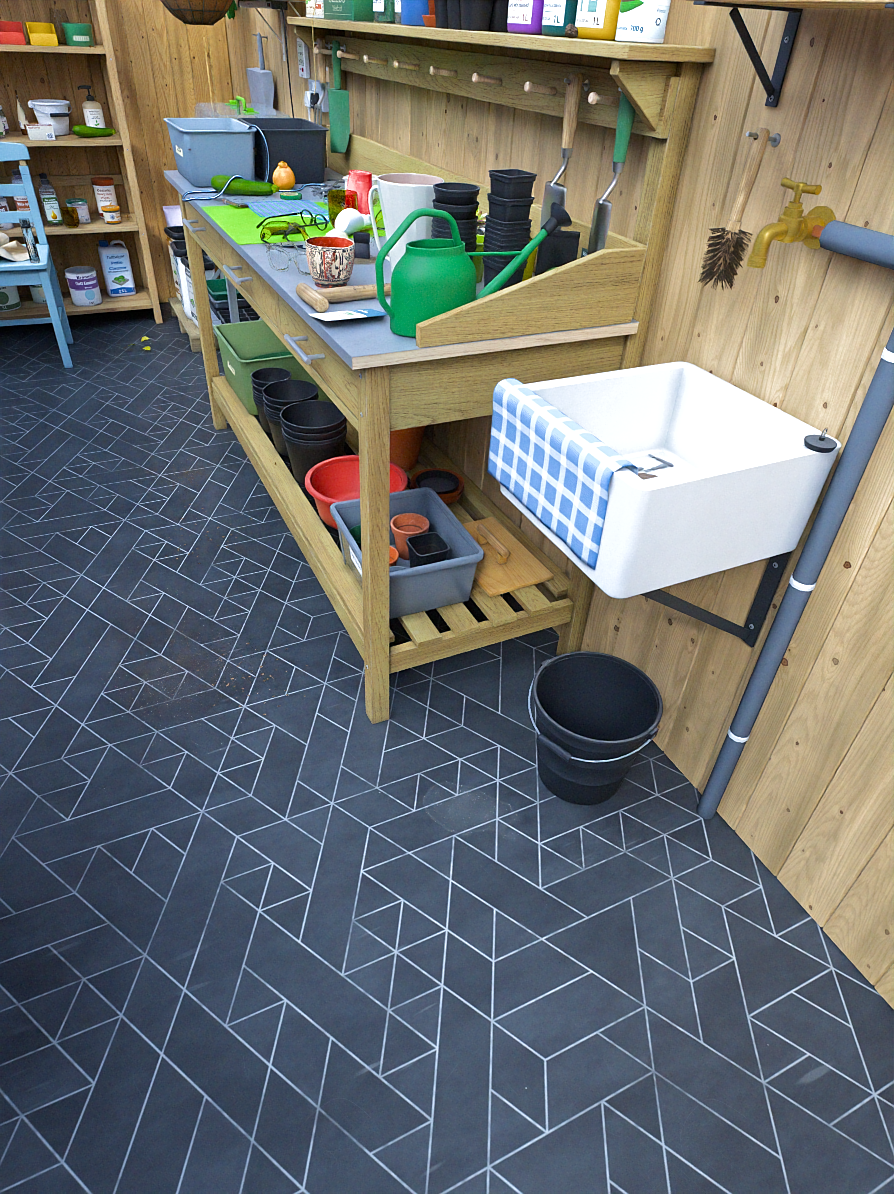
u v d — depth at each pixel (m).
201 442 3.028
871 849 1.330
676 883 1.555
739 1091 1.254
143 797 1.665
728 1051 1.303
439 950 1.422
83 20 3.556
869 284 1.093
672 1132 1.203
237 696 1.922
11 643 2.041
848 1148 1.197
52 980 1.347
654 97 1.266
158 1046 1.269
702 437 1.409
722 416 1.353
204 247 2.460
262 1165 1.145
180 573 2.326
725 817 1.675
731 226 1.225
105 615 2.151
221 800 1.668
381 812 1.662
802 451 1.145
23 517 2.536
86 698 1.893
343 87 2.611
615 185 1.380
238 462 2.909
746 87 1.200
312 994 1.348
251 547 2.455
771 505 1.176
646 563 1.124
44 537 2.448
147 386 3.445
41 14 3.482
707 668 1.612
